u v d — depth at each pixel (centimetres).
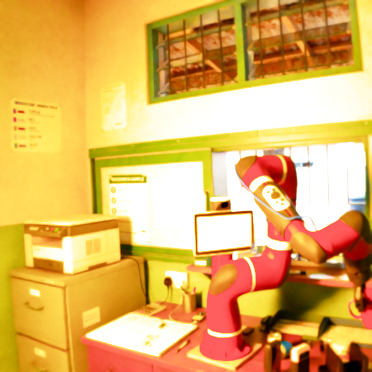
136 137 226.5
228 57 367.3
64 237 181.7
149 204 219.4
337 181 1104.5
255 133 180.7
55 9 227.0
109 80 236.6
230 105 192.1
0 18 194.8
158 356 147.3
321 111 167.3
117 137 234.8
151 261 224.6
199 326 177.9
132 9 224.1
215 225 143.1
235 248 145.8
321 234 96.8
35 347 185.9
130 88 227.4
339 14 277.0
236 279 134.2
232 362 136.7
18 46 205.2
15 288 192.3
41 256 192.6
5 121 199.1
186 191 205.2
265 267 137.5
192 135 205.3
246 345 146.4
